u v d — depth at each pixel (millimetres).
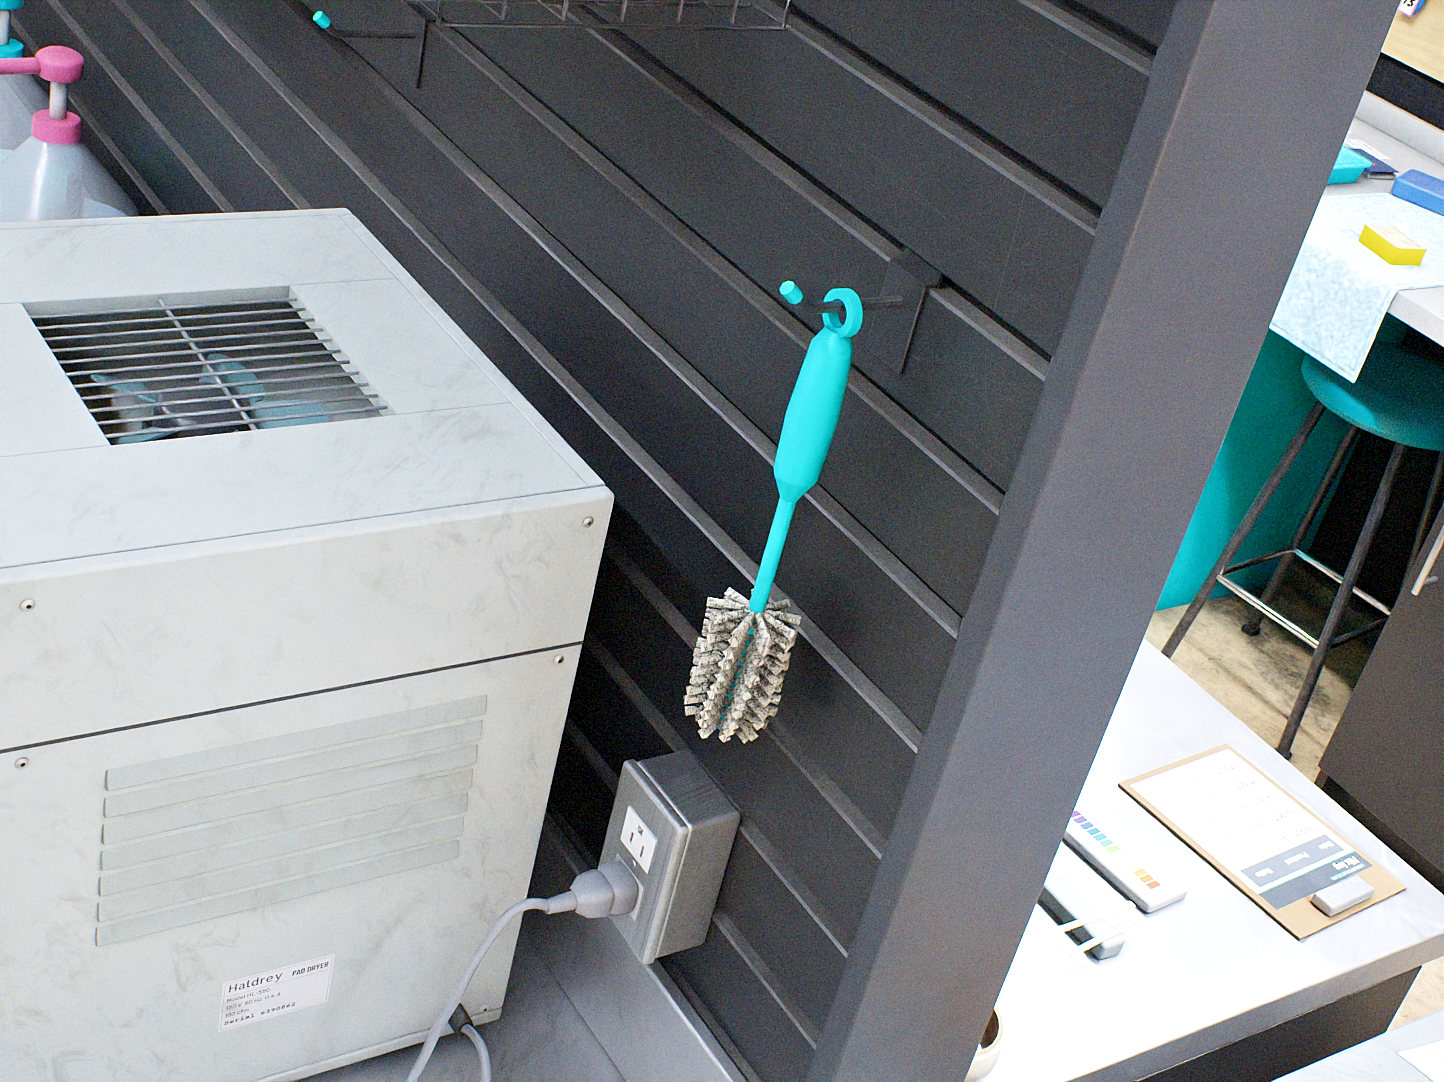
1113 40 871
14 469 999
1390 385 3215
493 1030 1331
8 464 1001
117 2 1926
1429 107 3603
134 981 1115
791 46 1043
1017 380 933
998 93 918
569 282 1268
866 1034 1131
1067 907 1546
